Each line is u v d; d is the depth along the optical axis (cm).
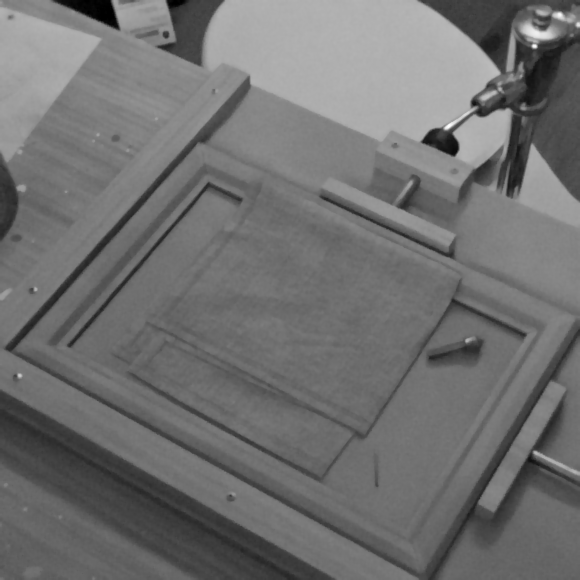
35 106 122.3
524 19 149.1
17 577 94.8
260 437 99.9
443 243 108.9
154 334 105.6
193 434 98.5
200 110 117.8
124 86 123.8
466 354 104.5
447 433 100.3
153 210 111.4
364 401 101.5
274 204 111.7
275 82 186.8
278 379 102.7
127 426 98.7
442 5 257.2
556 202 179.7
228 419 100.8
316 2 196.7
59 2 258.1
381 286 107.9
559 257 110.2
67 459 100.5
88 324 106.2
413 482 97.9
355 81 186.8
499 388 101.9
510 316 105.8
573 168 232.3
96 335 105.7
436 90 185.8
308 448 99.3
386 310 106.5
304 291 107.7
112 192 112.2
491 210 113.2
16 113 121.8
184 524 97.3
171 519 97.5
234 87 119.5
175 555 95.8
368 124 182.0
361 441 99.9
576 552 94.5
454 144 115.3
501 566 93.9
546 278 108.9
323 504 95.1
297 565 93.4
